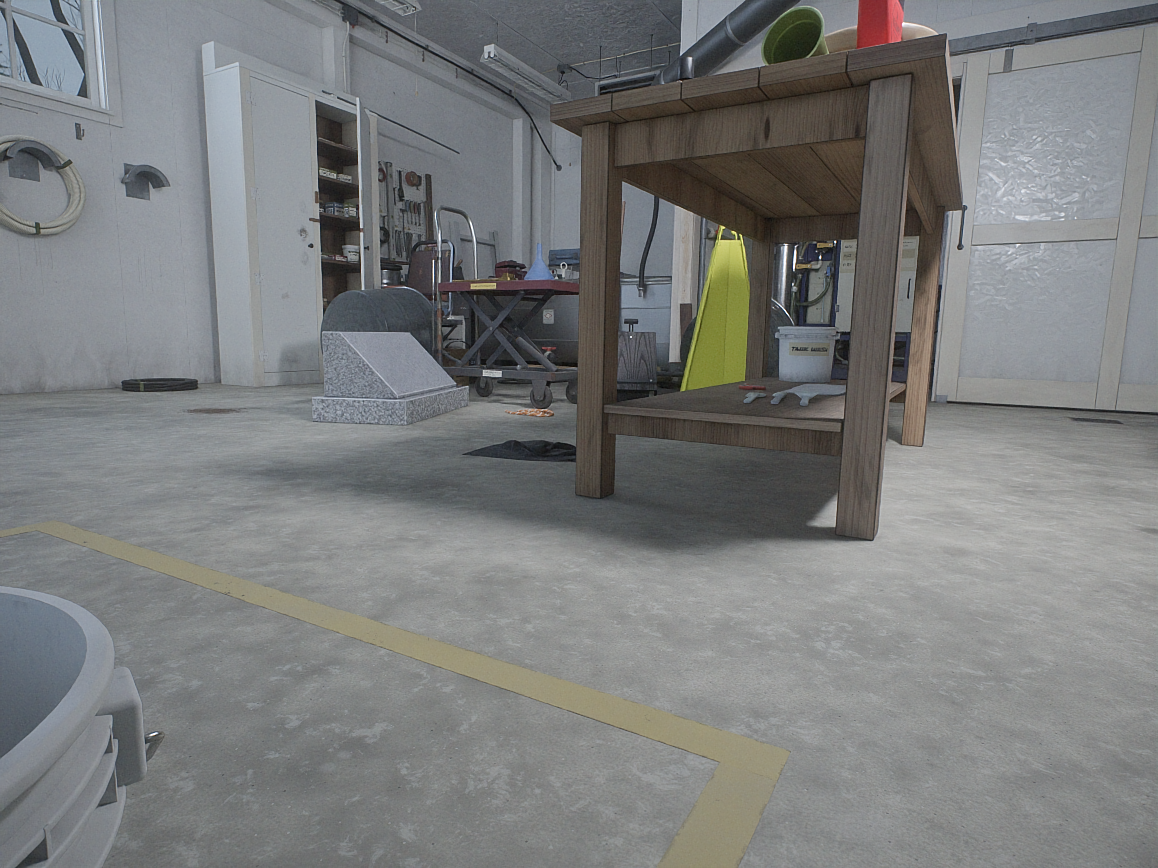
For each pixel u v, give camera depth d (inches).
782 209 94.87
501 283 132.36
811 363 94.14
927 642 33.56
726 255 120.30
